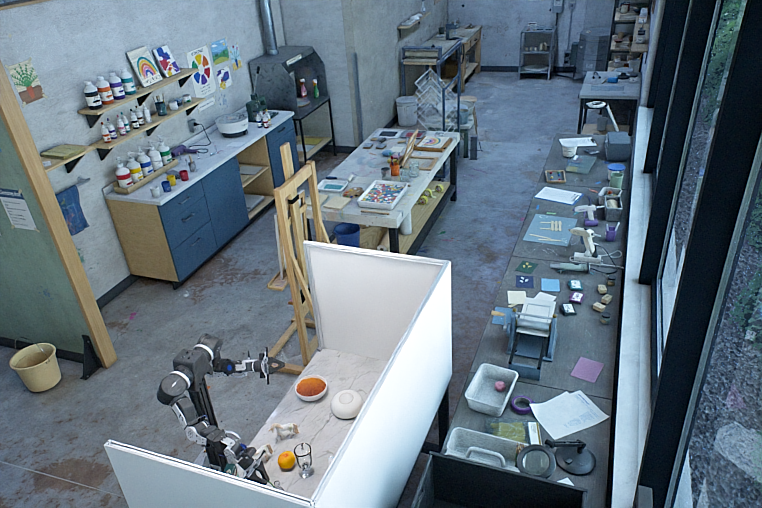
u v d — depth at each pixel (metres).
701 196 1.638
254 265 5.859
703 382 1.912
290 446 2.893
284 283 4.132
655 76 6.004
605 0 9.980
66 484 3.789
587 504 2.483
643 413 2.746
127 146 5.459
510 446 2.655
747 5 1.424
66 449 4.030
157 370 4.633
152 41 5.594
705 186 1.616
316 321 3.394
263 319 5.093
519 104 9.441
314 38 7.563
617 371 3.436
